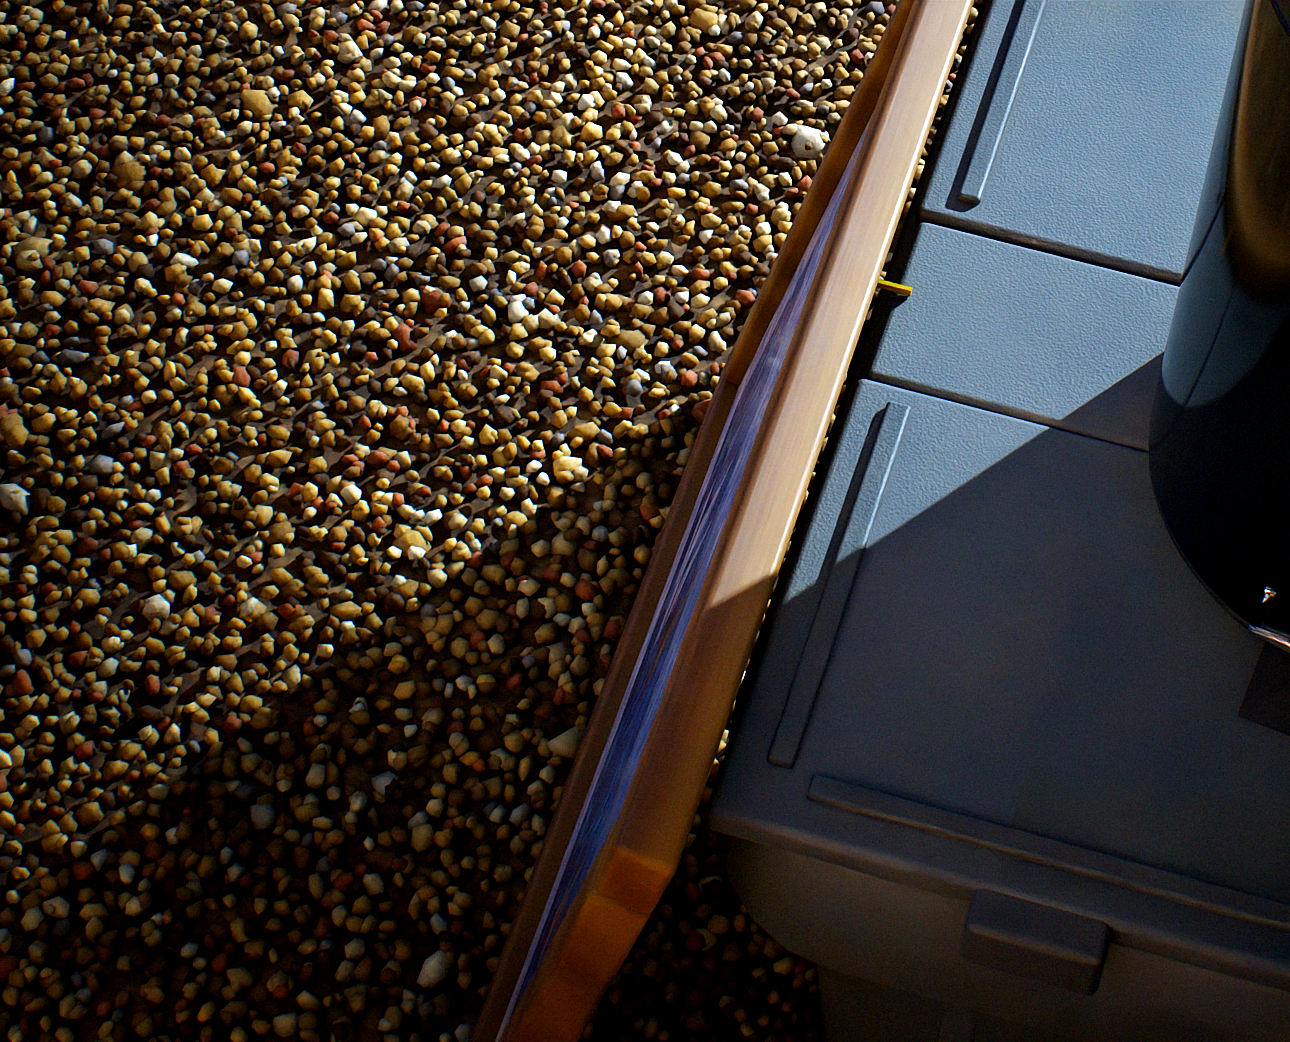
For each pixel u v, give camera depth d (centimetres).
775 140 151.1
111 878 120.7
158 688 126.9
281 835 122.8
